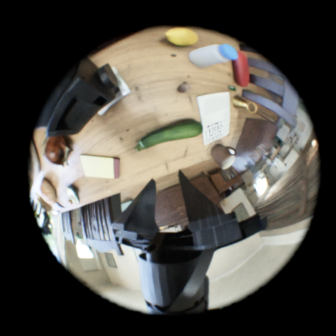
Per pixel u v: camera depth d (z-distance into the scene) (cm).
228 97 17.1
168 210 162.5
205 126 24.7
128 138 20.2
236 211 170.4
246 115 107.2
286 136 173.5
